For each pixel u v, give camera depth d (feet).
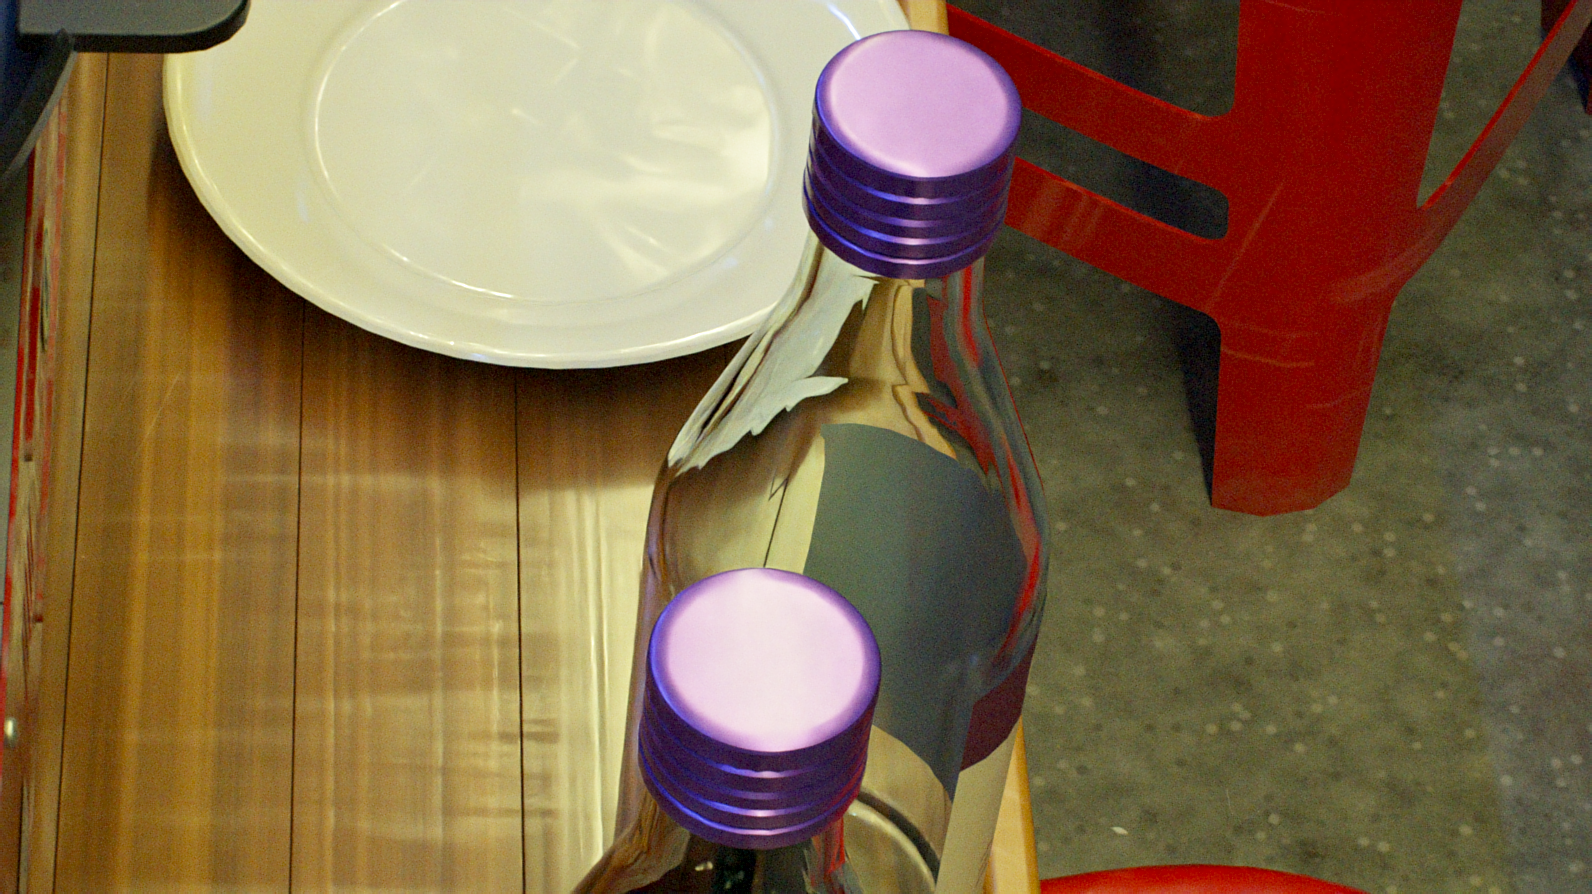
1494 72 6.634
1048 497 6.007
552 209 2.921
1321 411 5.918
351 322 2.777
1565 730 5.834
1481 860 5.683
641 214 2.926
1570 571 6.013
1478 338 6.277
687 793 1.842
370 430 2.803
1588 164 6.527
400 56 2.999
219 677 2.666
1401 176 5.704
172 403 2.801
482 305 2.840
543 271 2.885
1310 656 5.873
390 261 2.866
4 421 2.405
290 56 2.969
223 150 2.875
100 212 2.901
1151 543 5.973
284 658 2.680
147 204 2.909
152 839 2.585
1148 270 5.801
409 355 2.847
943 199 2.039
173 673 2.665
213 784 2.615
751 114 2.996
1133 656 5.844
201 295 2.862
